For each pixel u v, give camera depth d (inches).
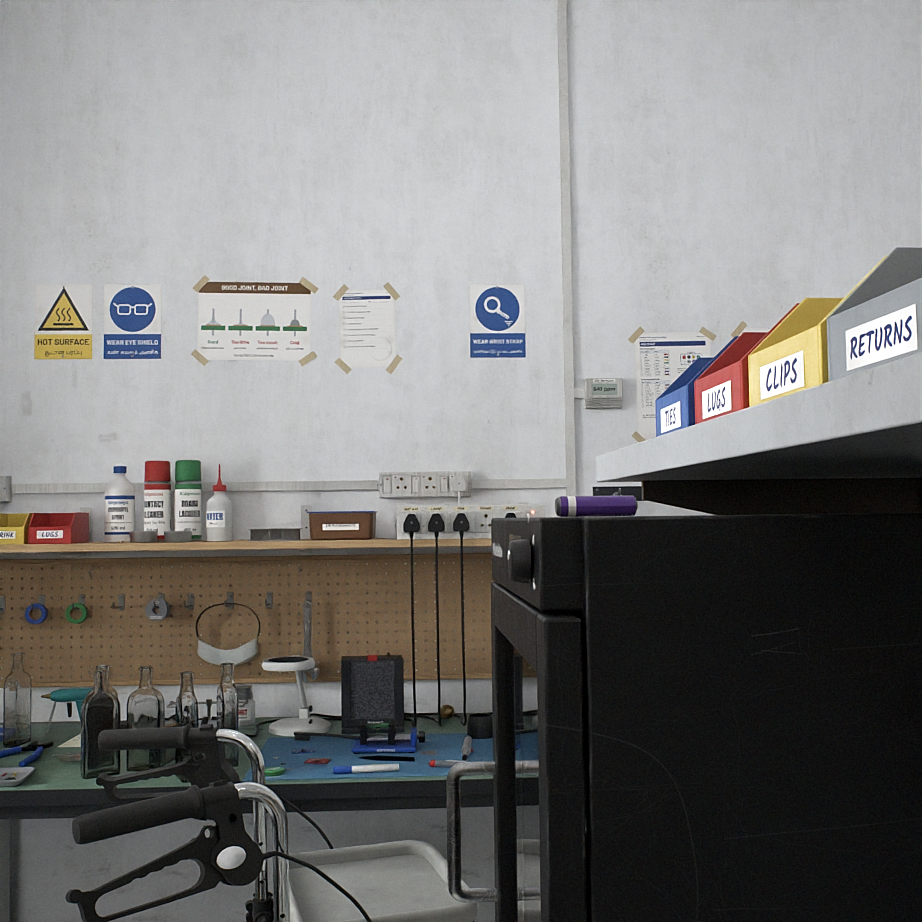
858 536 19.52
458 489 107.25
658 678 19.14
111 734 59.43
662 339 111.79
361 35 111.80
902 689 19.40
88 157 109.31
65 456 107.40
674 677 19.16
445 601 108.86
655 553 19.27
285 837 47.77
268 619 107.09
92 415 107.80
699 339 112.03
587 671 19.12
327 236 110.33
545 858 19.12
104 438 107.74
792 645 19.32
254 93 110.75
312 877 56.98
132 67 110.13
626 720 19.06
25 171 108.83
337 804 81.60
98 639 105.96
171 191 109.62
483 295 110.87
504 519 26.31
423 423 109.79
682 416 29.15
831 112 114.44
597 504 22.02
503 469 110.01
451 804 29.27
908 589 19.51
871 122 114.65
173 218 109.47
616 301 111.77
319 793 79.45
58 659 105.61
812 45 114.75
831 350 18.95
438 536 98.60
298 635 107.18
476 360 110.51
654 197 112.68
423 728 99.79
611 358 111.38
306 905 52.86
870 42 115.18
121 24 110.33
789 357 21.14
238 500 108.19
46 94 109.43
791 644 19.32
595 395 109.93
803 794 19.17
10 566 105.86
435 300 110.62
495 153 111.92
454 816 29.24
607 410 111.03
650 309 111.94
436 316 110.53
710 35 114.12
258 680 106.52
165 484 103.12
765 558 19.39
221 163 110.11
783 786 19.16
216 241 109.60
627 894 18.88
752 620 19.30
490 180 111.72
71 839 105.24
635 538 19.26
